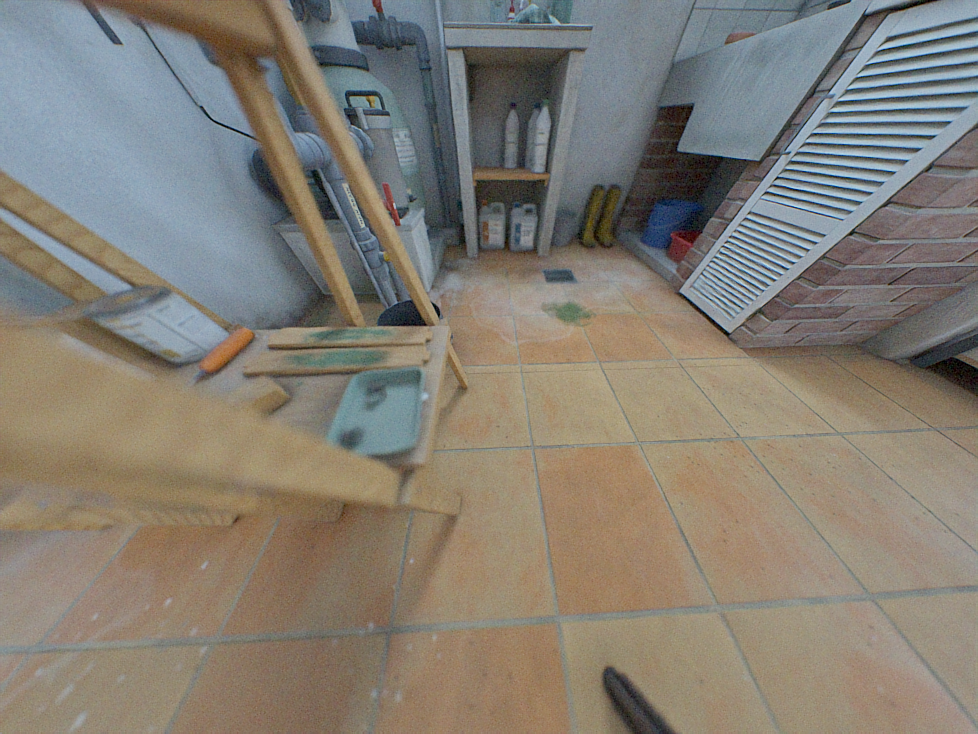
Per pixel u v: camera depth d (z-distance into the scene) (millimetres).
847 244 593
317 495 184
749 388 729
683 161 1360
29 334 78
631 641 367
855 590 408
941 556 441
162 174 582
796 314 728
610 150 1371
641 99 1211
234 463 128
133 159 535
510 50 858
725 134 877
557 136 1034
